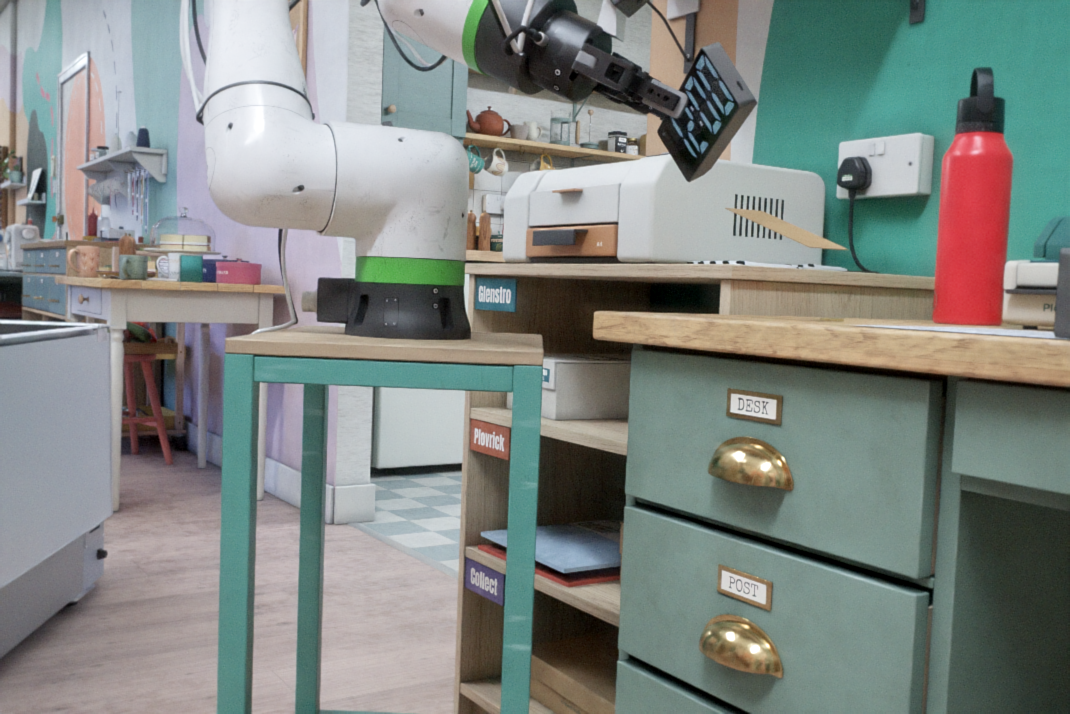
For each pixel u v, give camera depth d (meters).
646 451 1.084
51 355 2.055
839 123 1.672
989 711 0.846
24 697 1.896
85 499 2.255
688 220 1.503
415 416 4.225
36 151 8.122
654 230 1.470
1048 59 1.386
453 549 3.089
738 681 0.974
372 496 3.402
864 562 0.856
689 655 1.030
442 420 4.294
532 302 1.873
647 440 1.082
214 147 1.188
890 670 0.835
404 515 3.519
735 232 1.554
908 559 0.821
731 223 1.548
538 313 1.882
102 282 3.279
